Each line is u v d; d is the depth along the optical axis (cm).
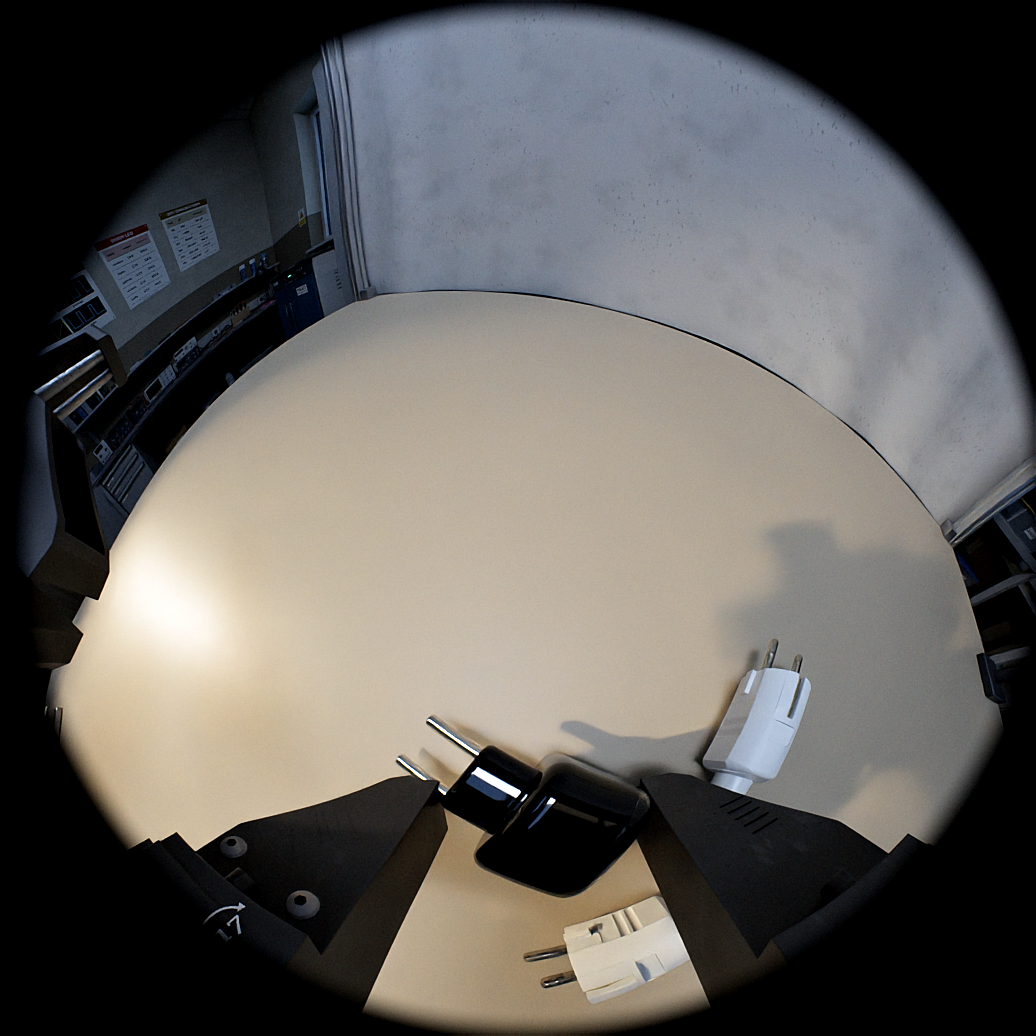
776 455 19.0
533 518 15.6
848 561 13.3
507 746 9.6
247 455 20.0
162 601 10.6
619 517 15.6
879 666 8.2
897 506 16.5
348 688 10.5
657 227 23.0
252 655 10.5
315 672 10.7
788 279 18.1
